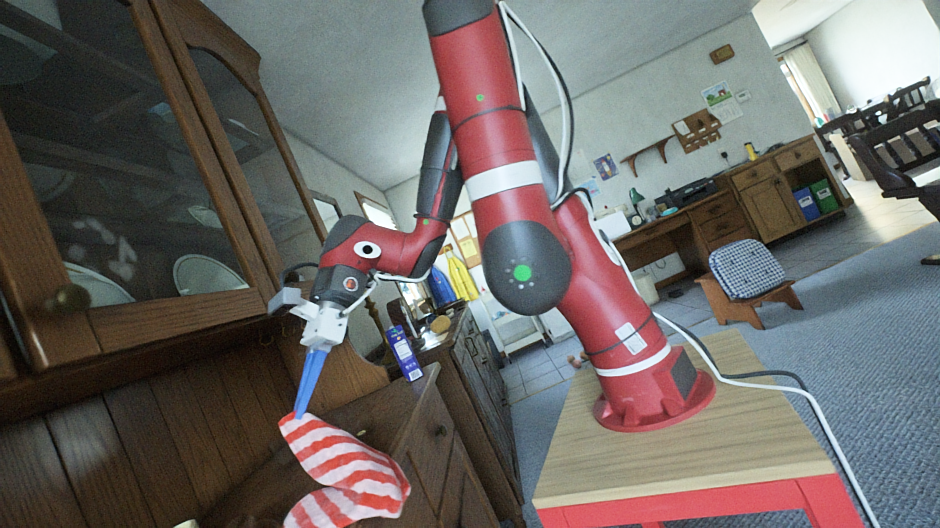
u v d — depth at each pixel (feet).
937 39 16.151
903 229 9.433
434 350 5.137
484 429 5.151
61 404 2.047
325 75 6.650
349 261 2.256
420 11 6.176
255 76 4.128
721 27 13.885
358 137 9.506
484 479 5.096
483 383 6.529
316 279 2.233
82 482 2.046
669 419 1.998
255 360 3.733
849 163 16.310
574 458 2.098
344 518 1.624
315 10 5.235
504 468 5.164
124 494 2.203
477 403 5.204
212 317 1.990
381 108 8.629
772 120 13.703
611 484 1.780
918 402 4.515
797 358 6.362
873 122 19.312
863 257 8.922
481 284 14.569
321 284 2.180
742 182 12.510
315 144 8.866
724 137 13.842
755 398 1.907
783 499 1.484
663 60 14.053
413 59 7.364
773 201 12.429
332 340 2.050
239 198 2.768
